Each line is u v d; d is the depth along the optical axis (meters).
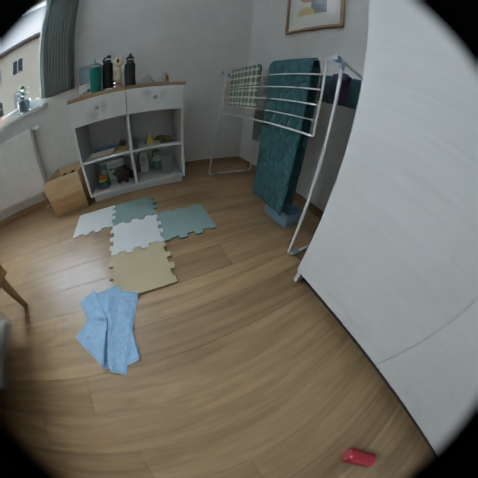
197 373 0.444
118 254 0.764
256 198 1.281
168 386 0.397
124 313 0.552
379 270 0.362
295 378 0.438
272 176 0.895
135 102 0.825
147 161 1.350
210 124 1.522
